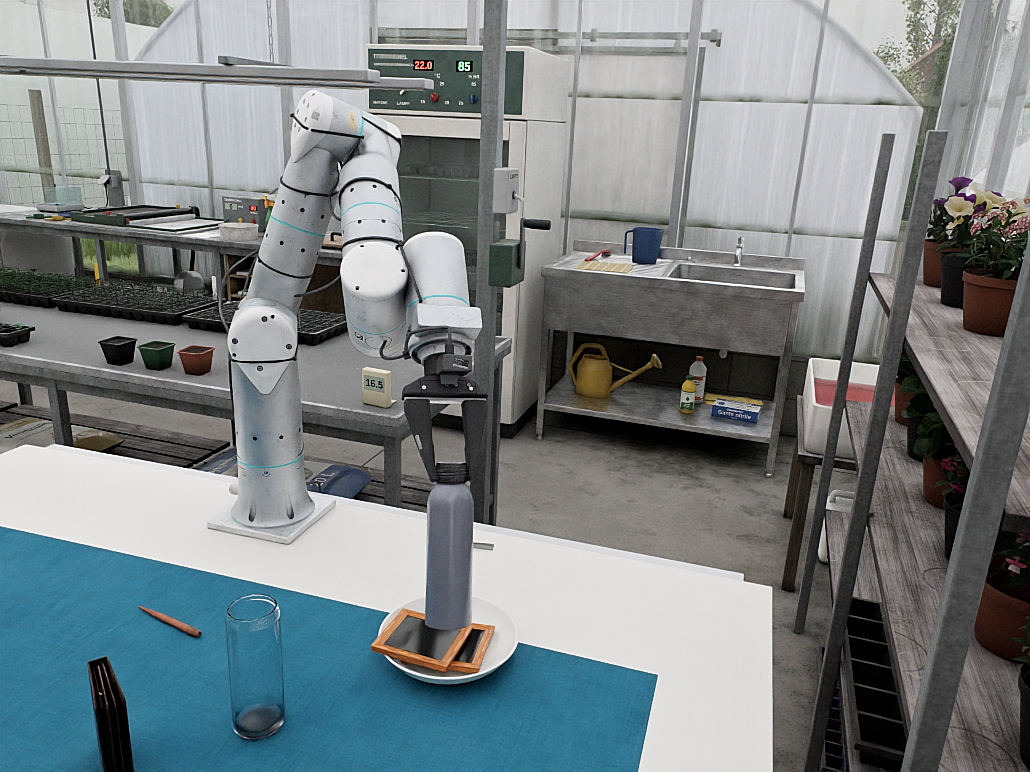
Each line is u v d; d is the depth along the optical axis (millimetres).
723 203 5396
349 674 1157
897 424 2177
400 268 1188
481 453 2448
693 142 5290
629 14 5254
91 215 4597
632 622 1311
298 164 1432
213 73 2150
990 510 810
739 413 3911
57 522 1549
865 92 4951
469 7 4210
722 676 1191
